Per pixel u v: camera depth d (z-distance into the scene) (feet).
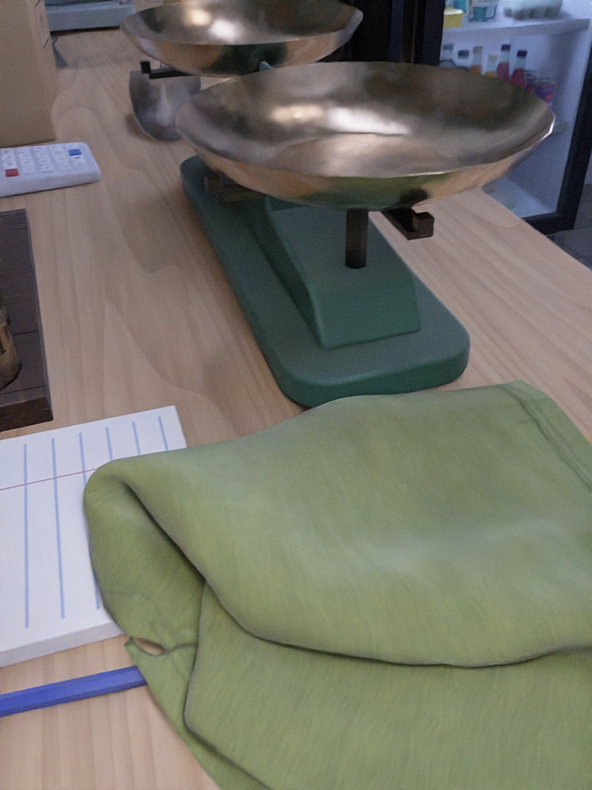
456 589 0.941
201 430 1.383
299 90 1.505
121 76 3.505
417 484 1.194
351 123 1.488
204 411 1.429
